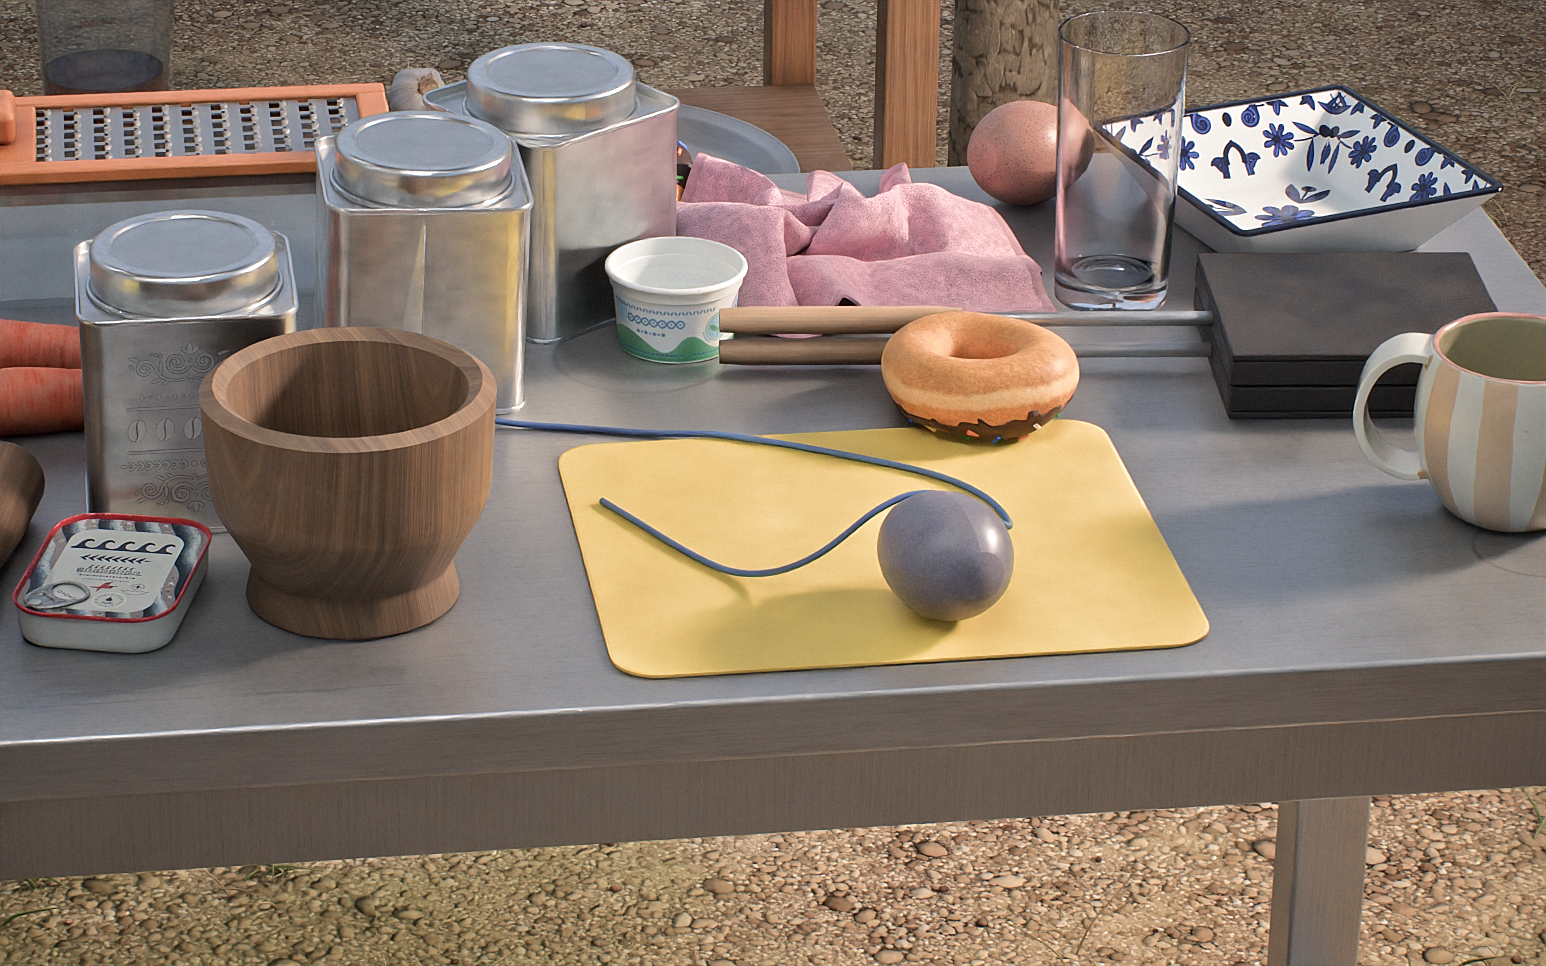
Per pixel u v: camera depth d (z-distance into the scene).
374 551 1.998
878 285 2.397
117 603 2.025
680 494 2.170
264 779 1.967
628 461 2.204
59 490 2.173
